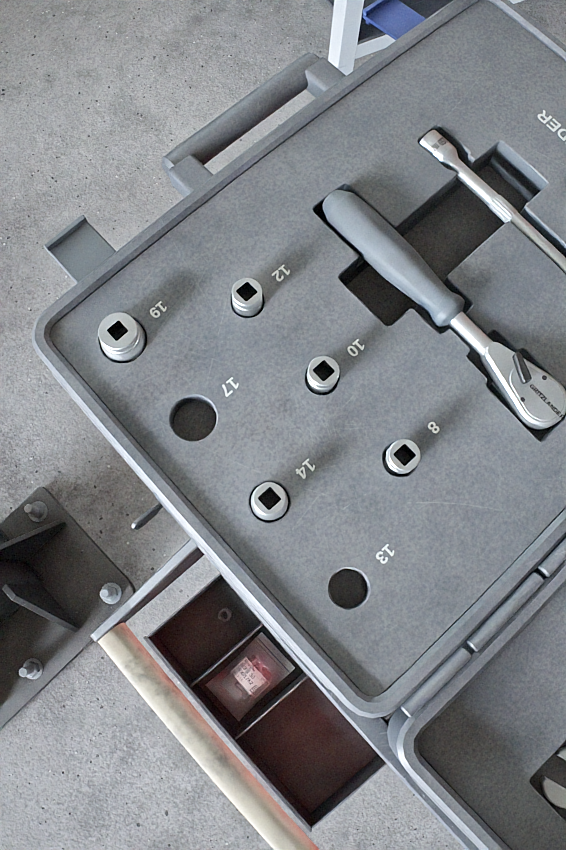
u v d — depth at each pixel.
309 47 1.677
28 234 1.551
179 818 1.262
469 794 0.361
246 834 1.255
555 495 0.391
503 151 0.453
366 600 0.377
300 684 0.905
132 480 1.419
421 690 0.360
